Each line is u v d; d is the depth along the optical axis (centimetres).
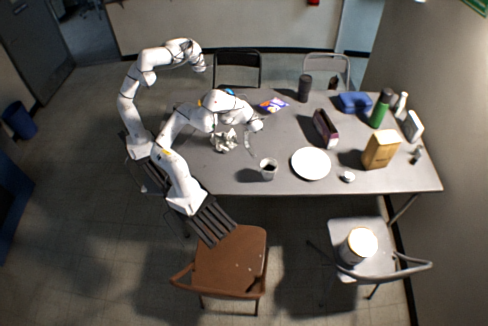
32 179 219.0
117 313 149.0
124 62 341.2
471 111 98.5
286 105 155.3
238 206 198.8
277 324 145.8
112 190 210.0
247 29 308.5
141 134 122.1
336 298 153.4
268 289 160.1
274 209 196.2
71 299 152.2
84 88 308.9
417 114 148.0
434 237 127.2
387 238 131.5
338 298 153.3
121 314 148.8
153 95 287.2
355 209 192.8
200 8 285.5
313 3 260.9
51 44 285.4
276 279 164.0
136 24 298.7
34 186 205.8
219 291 89.6
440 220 123.1
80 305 150.2
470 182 100.4
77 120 269.2
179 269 169.5
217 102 92.1
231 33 313.4
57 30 295.7
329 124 136.9
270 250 176.7
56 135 256.1
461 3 92.1
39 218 192.3
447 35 108.7
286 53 334.0
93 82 315.7
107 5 273.3
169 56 103.7
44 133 259.8
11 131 245.5
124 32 306.6
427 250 132.6
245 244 134.4
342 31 292.6
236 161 132.1
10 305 142.8
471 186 99.6
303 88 148.4
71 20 505.7
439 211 124.7
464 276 97.2
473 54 91.9
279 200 200.8
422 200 142.8
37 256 170.7
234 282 122.1
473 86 95.2
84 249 176.8
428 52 128.8
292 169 128.0
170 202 106.5
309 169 127.0
